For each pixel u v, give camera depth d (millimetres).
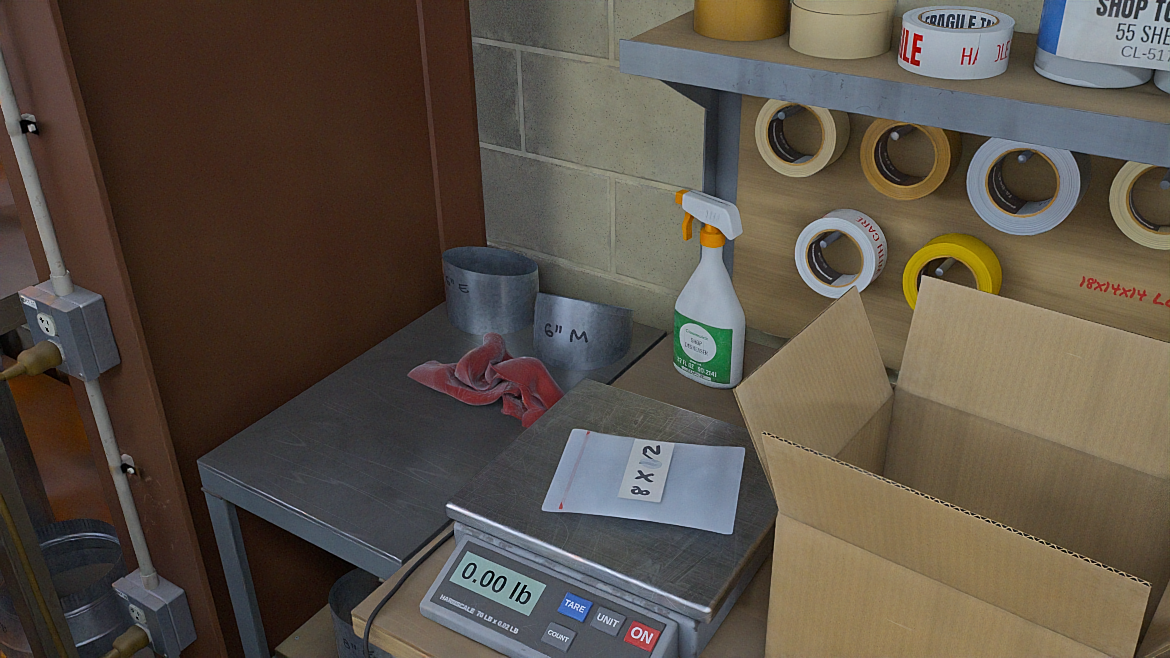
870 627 970
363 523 1352
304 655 1683
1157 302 1304
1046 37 1100
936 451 1150
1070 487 1069
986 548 817
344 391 1611
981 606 884
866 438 1119
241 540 1582
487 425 1527
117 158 1396
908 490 823
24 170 1296
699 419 1301
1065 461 1062
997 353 1078
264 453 1483
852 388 1093
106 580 2173
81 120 1236
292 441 1505
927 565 890
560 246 1858
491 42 1756
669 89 1602
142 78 1396
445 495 1395
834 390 1070
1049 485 1083
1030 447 1079
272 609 1877
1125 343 1005
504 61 1753
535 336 1686
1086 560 753
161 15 1395
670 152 1650
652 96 1624
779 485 939
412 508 1374
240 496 1447
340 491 1408
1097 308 1349
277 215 1649
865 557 939
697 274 1465
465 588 1129
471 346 1713
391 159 1828
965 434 1119
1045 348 1049
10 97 1255
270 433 1523
